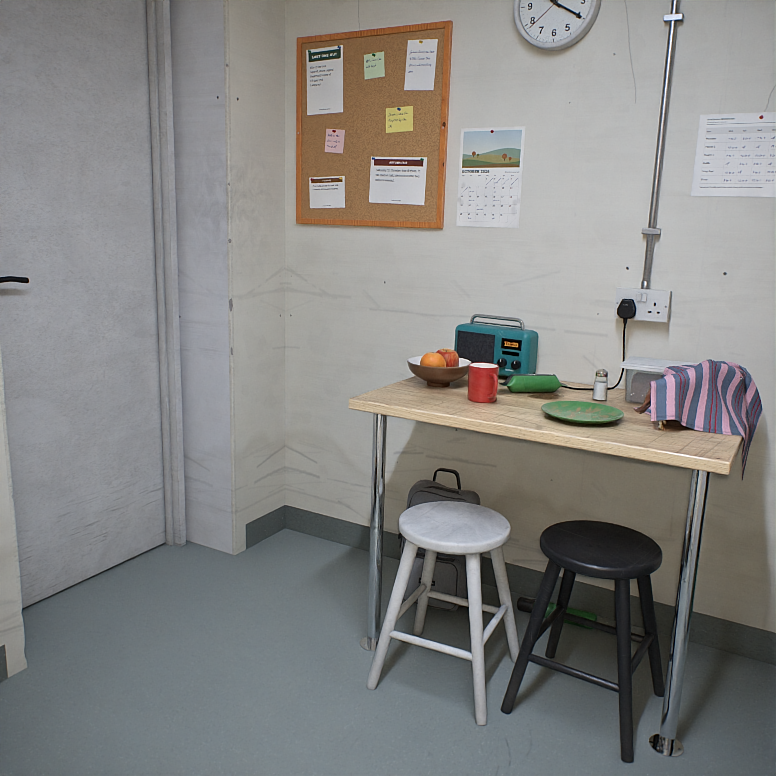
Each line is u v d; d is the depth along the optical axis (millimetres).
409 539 1899
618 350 2227
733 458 1613
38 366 2263
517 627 2323
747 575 2156
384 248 2562
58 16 2165
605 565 1741
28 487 2290
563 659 2159
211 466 2739
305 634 2249
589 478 2341
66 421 2376
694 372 1811
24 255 2174
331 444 2822
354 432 2760
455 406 1960
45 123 2175
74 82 2238
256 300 2669
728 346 2075
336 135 2563
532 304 2335
